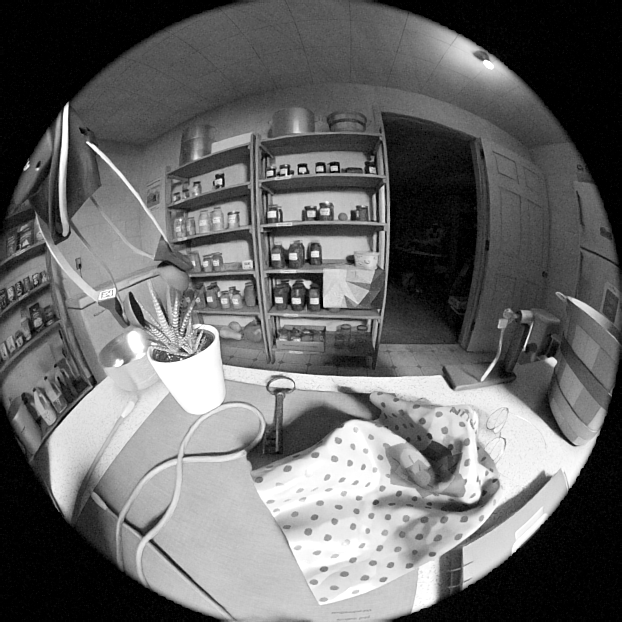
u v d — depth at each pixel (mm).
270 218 1183
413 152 2163
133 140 945
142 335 337
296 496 116
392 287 3600
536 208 716
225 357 1644
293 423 227
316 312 1367
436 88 557
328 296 1263
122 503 68
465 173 2281
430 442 133
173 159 1257
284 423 227
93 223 941
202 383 211
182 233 1306
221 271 1361
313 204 1329
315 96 931
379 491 131
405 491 120
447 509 81
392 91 786
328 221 1095
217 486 137
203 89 690
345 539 82
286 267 1336
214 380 229
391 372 1390
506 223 956
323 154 1161
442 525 60
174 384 193
